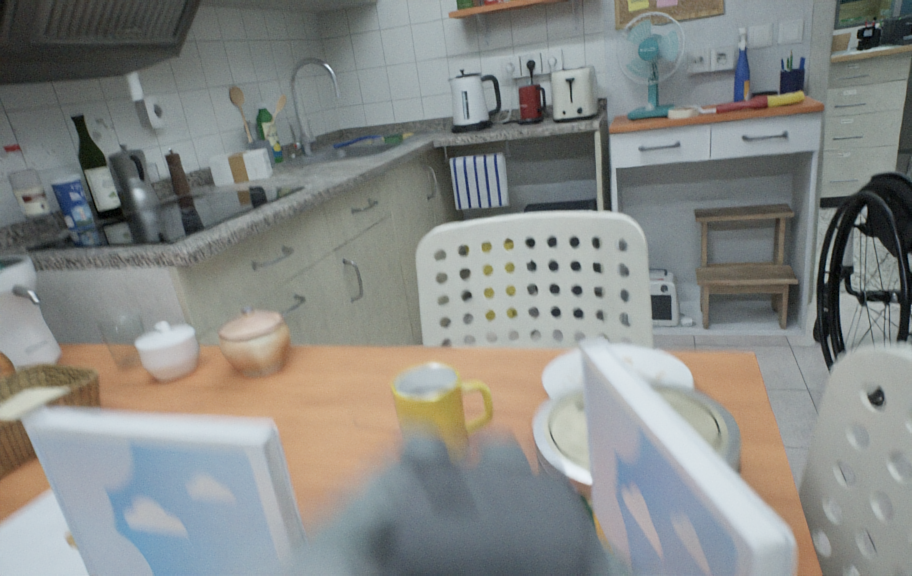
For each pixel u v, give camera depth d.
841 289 2.774
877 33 3.731
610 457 0.449
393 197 2.228
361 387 0.923
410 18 2.745
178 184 1.925
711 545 0.313
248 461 0.421
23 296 1.096
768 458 0.654
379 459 0.745
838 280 2.131
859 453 0.653
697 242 2.724
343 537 0.154
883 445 0.623
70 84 1.667
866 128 3.674
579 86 2.351
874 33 3.602
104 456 0.466
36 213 1.485
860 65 3.571
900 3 3.848
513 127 2.519
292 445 0.802
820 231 3.534
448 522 0.088
